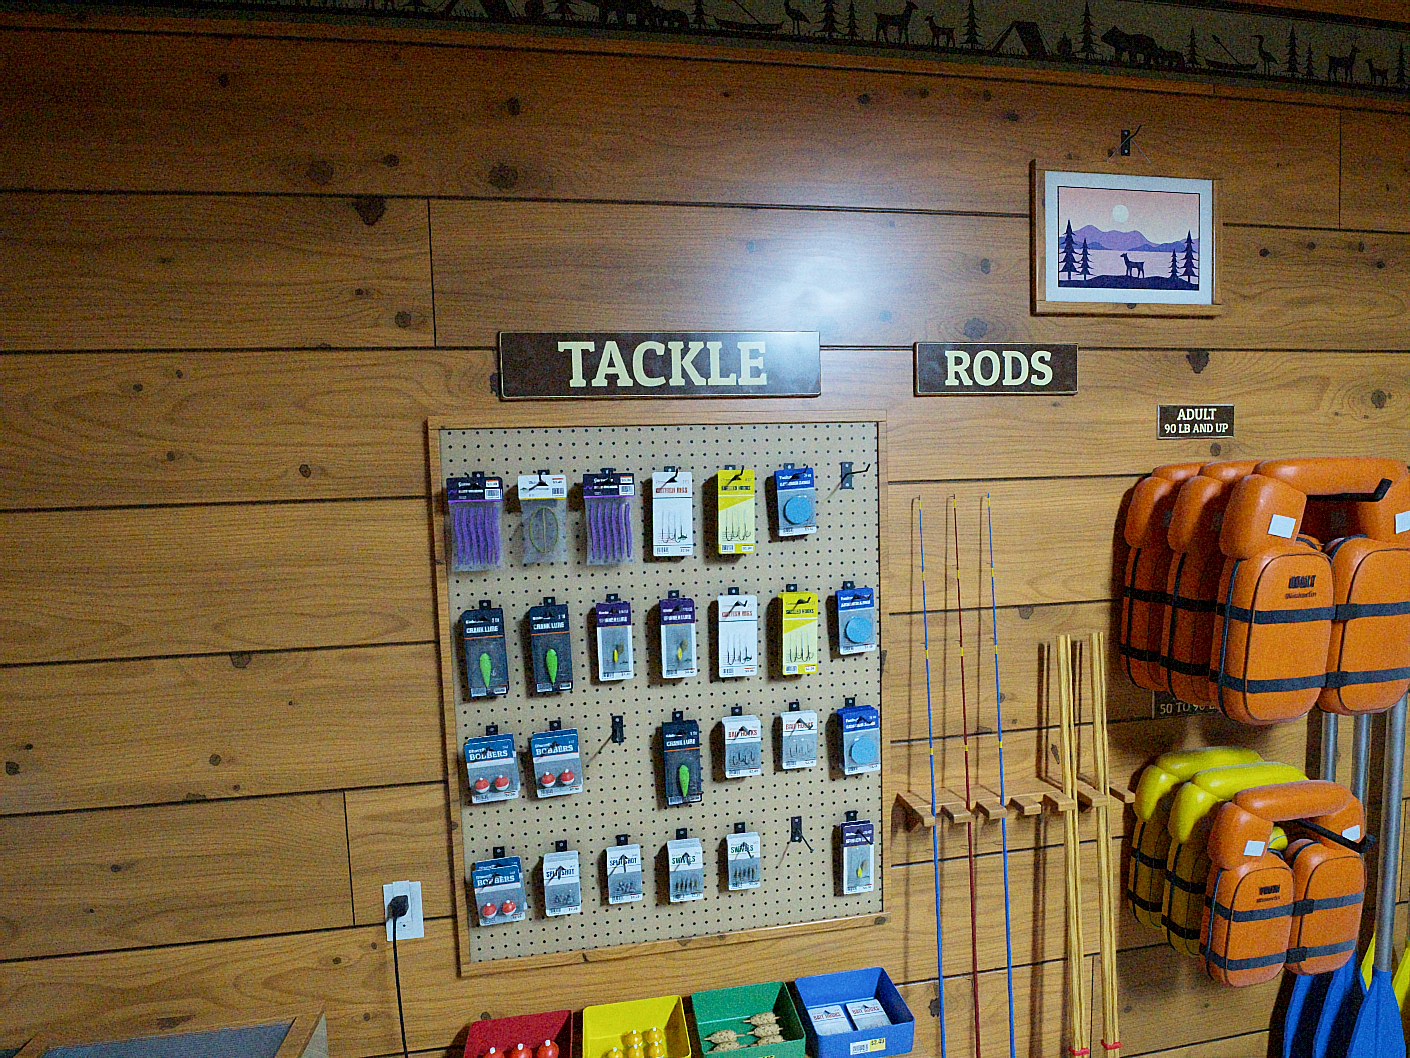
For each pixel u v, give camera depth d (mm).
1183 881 1444
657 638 1393
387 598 1330
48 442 1225
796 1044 1303
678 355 1370
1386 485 1180
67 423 1228
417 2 1269
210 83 1227
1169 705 1598
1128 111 1496
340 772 1337
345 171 1271
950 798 1475
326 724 1328
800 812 1463
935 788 1526
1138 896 1567
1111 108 1490
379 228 1286
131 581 1260
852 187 1415
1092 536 1547
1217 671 1301
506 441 1326
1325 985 1664
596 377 1349
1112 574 1561
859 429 1429
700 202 1371
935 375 1455
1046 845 1580
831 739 1463
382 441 1311
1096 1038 1635
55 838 1267
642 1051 1341
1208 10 1509
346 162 1270
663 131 1352
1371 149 1595
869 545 1448
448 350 1318
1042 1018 1609
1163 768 1539
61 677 1252
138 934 1300
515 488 1334
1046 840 1579
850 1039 1320
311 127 1257
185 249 1239
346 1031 1370
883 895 1498
